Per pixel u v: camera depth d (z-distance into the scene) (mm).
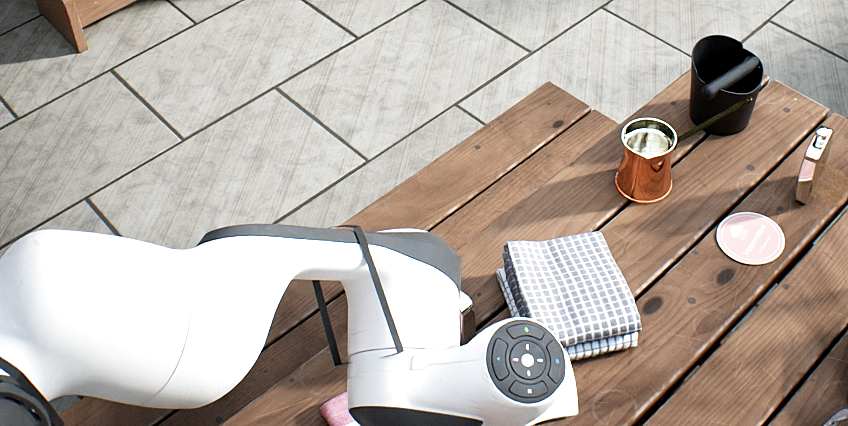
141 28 3092
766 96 1740
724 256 1464
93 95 2845
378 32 3083
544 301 1320
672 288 1420
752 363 1317
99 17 2995
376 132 2742
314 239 794
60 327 588
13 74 2912
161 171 2614
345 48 3022
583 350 1307
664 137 1552
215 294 675
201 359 651
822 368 1307
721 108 1622
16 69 2930
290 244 771
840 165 1607
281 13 3155
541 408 813
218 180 2594
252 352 688
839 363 1312
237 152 2676
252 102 2832
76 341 594
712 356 1328
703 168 1606
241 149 2685
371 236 847
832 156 1623
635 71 2944
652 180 1526
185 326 644
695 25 3113
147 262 649
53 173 2597
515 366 806
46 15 3101
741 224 1510
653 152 1591
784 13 3161
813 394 1275
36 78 2899
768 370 1307
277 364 1663
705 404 1268
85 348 598
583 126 2131
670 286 1422
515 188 1992
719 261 1457
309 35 3070
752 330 1359
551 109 2172
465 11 3167
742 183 1579
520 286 1333
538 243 1410
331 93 2865
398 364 817
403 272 854
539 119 2148
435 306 852
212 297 671
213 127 2750
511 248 1381
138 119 2770
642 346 1342
